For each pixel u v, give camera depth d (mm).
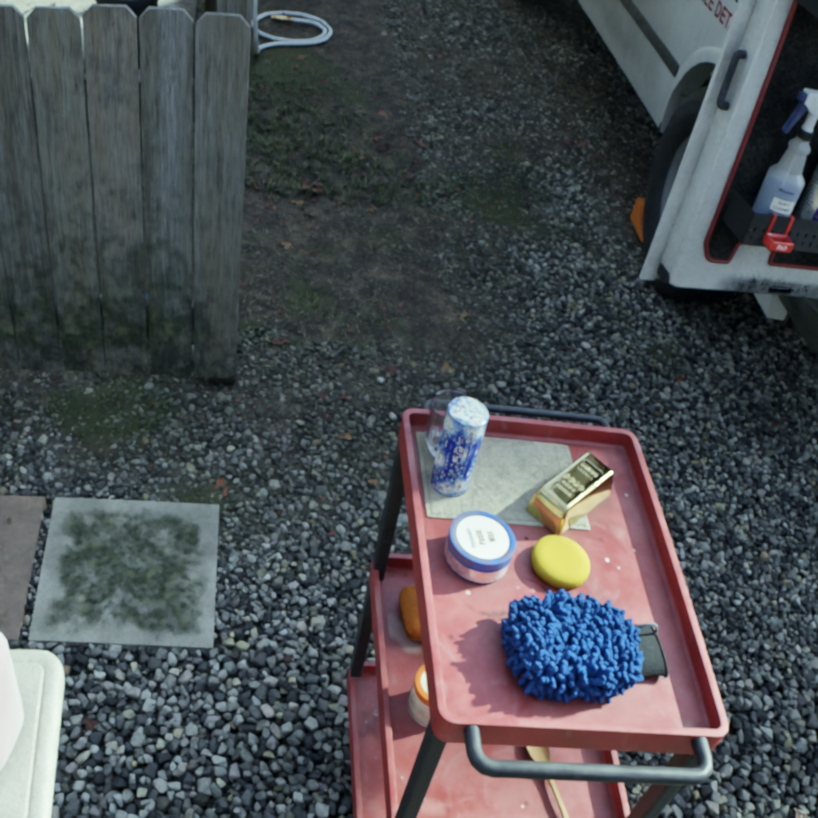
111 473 2676
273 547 2575
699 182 1917
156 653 2354
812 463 3024
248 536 2595
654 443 2968
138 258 2511
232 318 2671
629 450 1606
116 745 2203
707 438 3003
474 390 3015
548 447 1602
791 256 2056
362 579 2538
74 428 2773
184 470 2703
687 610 1388
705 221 1969
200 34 2026
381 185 3758
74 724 2227
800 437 3062
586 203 3815
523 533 1486
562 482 1480
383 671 1721
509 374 3086
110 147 2250
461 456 1442
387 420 2893
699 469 2935
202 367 2811
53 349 2751
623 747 1291
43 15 1979
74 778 2163
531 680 1293
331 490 2704
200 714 2274
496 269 3440
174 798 2150
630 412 3059
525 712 1299
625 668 1289
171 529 2572
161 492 2654
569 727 1254
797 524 2829
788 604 2630
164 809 2132
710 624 2560
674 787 1407
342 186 3702
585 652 1300
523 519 1500
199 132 2222
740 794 2267
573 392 3082
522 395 3034
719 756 2313
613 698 1324
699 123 1834
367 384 2978
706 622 2558
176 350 2761
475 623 1378
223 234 2454
